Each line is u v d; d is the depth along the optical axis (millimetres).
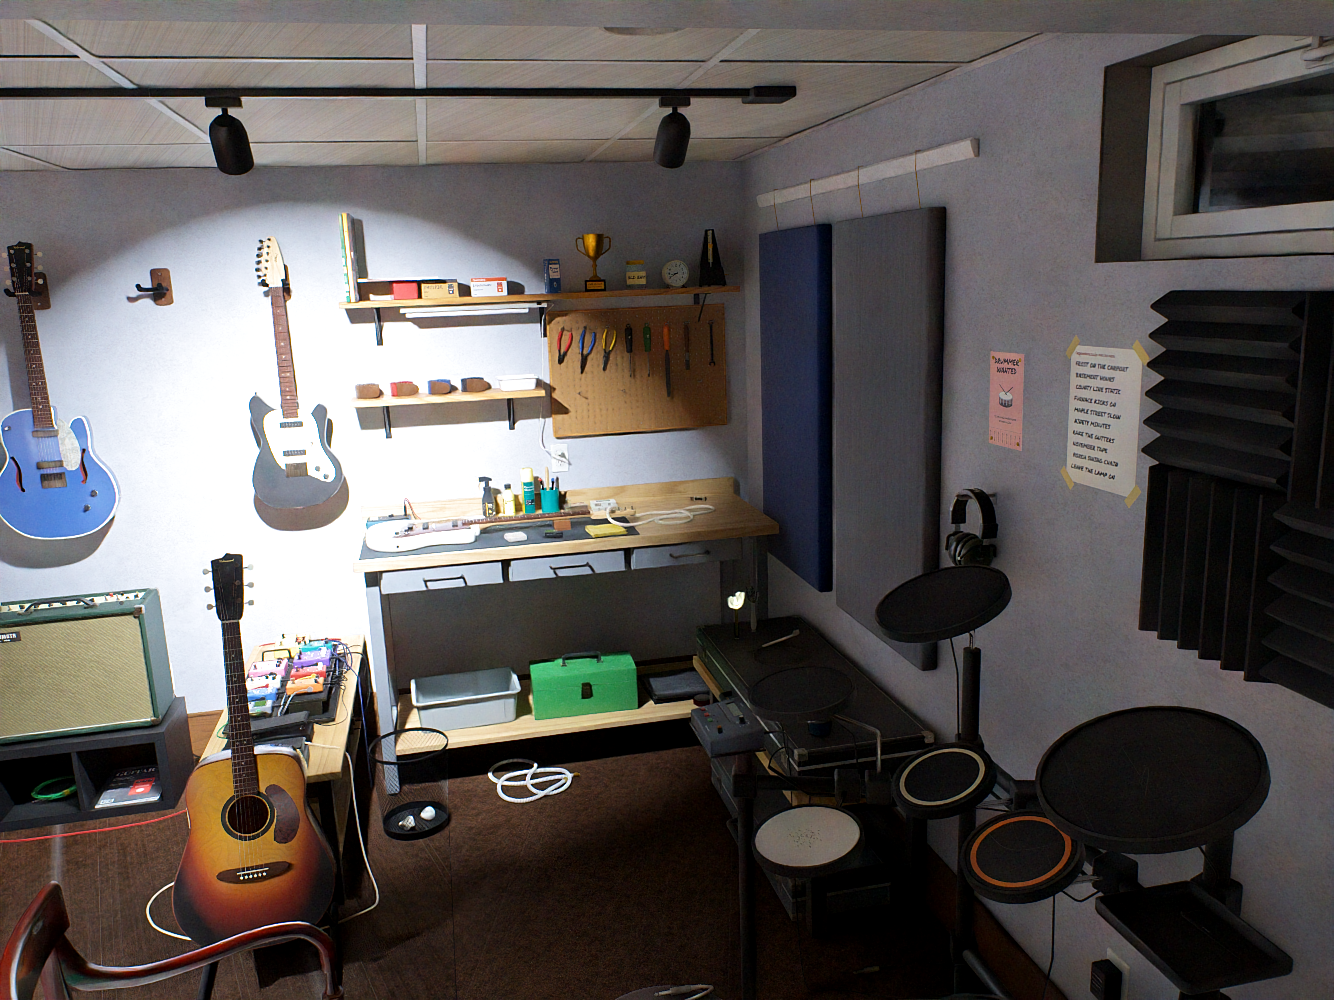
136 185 3651
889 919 2911
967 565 2255
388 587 3526
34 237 3614
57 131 2769
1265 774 1409
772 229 3815
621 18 947
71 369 3724
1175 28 1077
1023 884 1690
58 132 2786
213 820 2633
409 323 3949
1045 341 2181
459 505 4095
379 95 2342
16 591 3833
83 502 3671
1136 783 1492
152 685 3625
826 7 936
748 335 4209
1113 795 1487
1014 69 2210
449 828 3490
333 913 2994
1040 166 2147
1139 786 1484
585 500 4204
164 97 2255
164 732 3639
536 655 4329
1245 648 1667
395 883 3180
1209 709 1793
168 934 2970
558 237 4006
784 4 920
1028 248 2214
